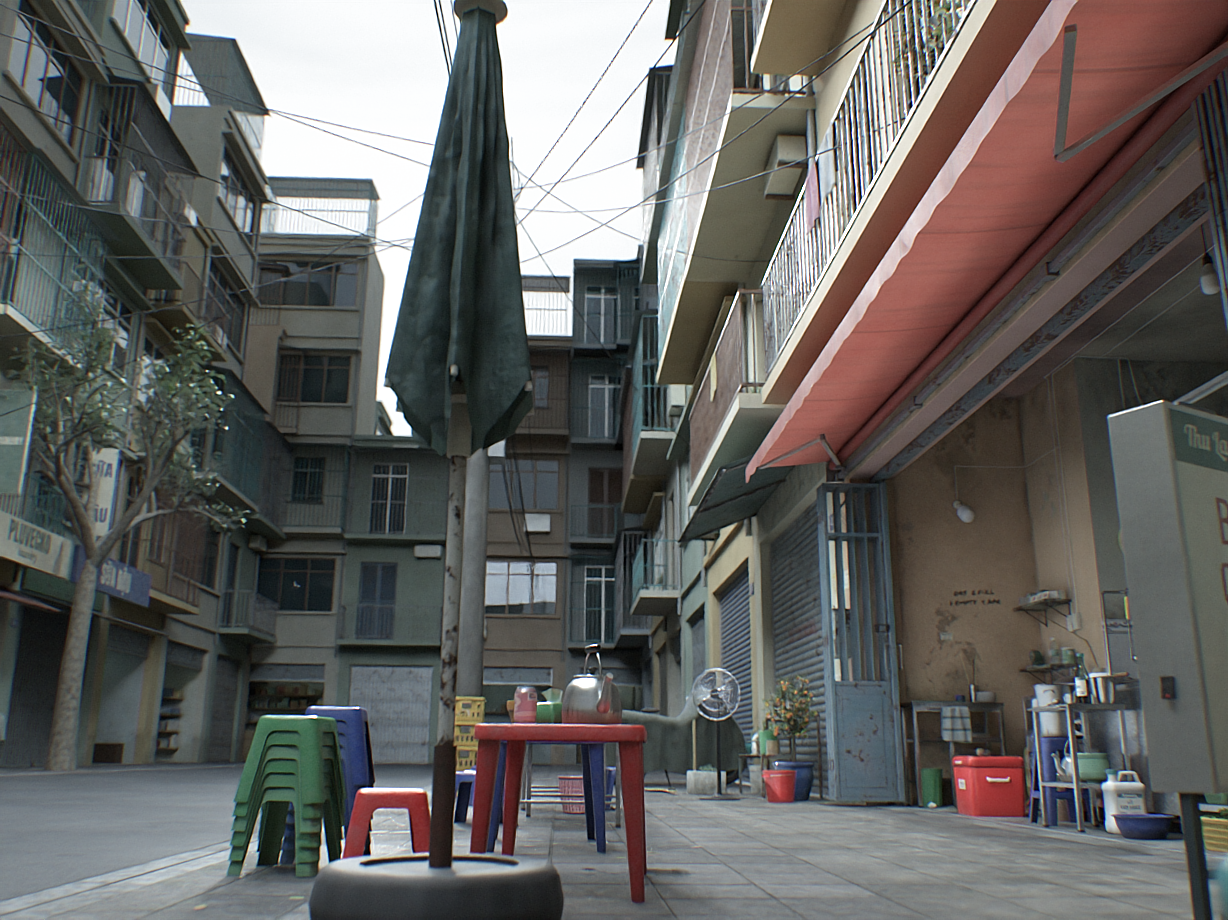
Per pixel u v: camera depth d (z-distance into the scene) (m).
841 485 8.250
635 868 2.715
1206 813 4.846
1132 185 4.188
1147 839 4.754
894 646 7.885
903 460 7.719
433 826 2.141
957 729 7.665
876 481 8.320
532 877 2.012
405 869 2.097
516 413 2.452
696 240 12.468
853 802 8.185
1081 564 7.621
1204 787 1.999
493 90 2.555
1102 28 3.412
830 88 9.362
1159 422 2.185
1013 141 4.040
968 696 8.099
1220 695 2.058
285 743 3.299
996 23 4.275
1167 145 3.943
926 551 8.383
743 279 13.484
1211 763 1.997
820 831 5.197
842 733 7.762
